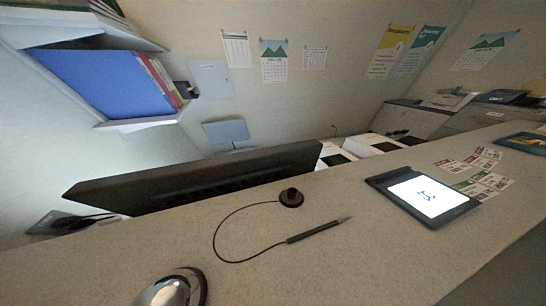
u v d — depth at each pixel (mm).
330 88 1651
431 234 227
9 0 306
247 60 1157
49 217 336
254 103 1479
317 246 214
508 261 899
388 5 1187
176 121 599
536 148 413
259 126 1741
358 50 1405
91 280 184
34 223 315
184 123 1396
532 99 1077
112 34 467
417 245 213
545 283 807
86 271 192
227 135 1284
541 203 274
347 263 195
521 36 1256
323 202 284
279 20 1031
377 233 230
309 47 1235
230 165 291
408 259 198
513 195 291
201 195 317
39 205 331
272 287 175
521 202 276
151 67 592
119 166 574
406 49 1581
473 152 436
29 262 203
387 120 2209
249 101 1443
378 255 203
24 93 375
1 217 278
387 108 2148
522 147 433
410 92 2129
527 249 955
